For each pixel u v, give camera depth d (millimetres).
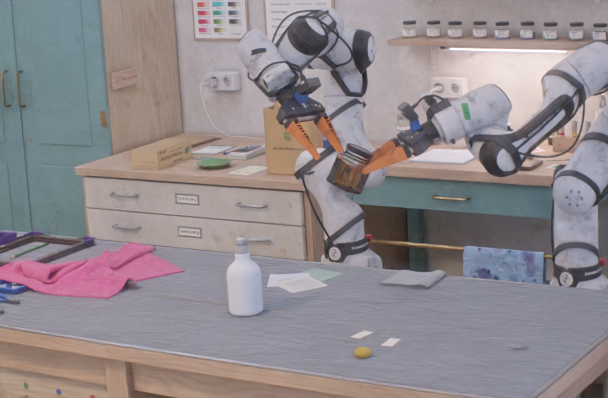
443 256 5645
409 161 5055
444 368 2992
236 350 3188
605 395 3546
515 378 2905
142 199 5432
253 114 5964
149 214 5430
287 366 3065
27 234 4274
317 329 3299
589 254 3679
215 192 5250
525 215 4818
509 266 4892
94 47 5685
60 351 3445
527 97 5320
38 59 5845
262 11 5835
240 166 5368
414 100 5566
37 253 4125
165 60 6017
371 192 5108
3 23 5910
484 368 2975
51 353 3462
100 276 3732
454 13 5400
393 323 3307
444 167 4935
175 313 3483
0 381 3606
